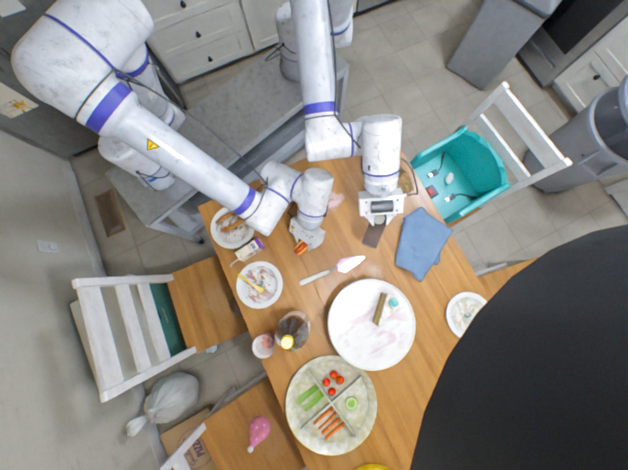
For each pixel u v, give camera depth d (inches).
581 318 3.59
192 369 64.66
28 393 41.58
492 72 73.64
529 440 3.12
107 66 21.07
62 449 42.40
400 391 37.09
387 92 80.21
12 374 40.73
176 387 57.26
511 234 71.69
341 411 36.41
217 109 52.62
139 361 37.15
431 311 39.25
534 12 57.20
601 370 2.96
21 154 60.72
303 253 40.88
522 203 73.45
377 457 35.45
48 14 18.51
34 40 18.05
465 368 4.52
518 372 3.73
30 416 40.43
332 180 32.24
